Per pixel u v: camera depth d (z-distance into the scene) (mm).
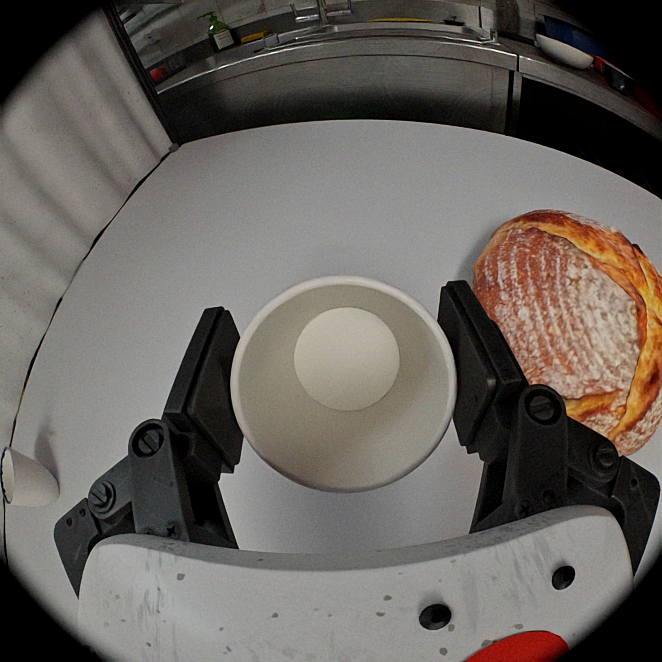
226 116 617
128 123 455
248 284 327
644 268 130
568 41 296
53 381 337
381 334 131
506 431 55
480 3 435
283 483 226
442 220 318
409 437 92
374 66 429
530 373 168
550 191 315
